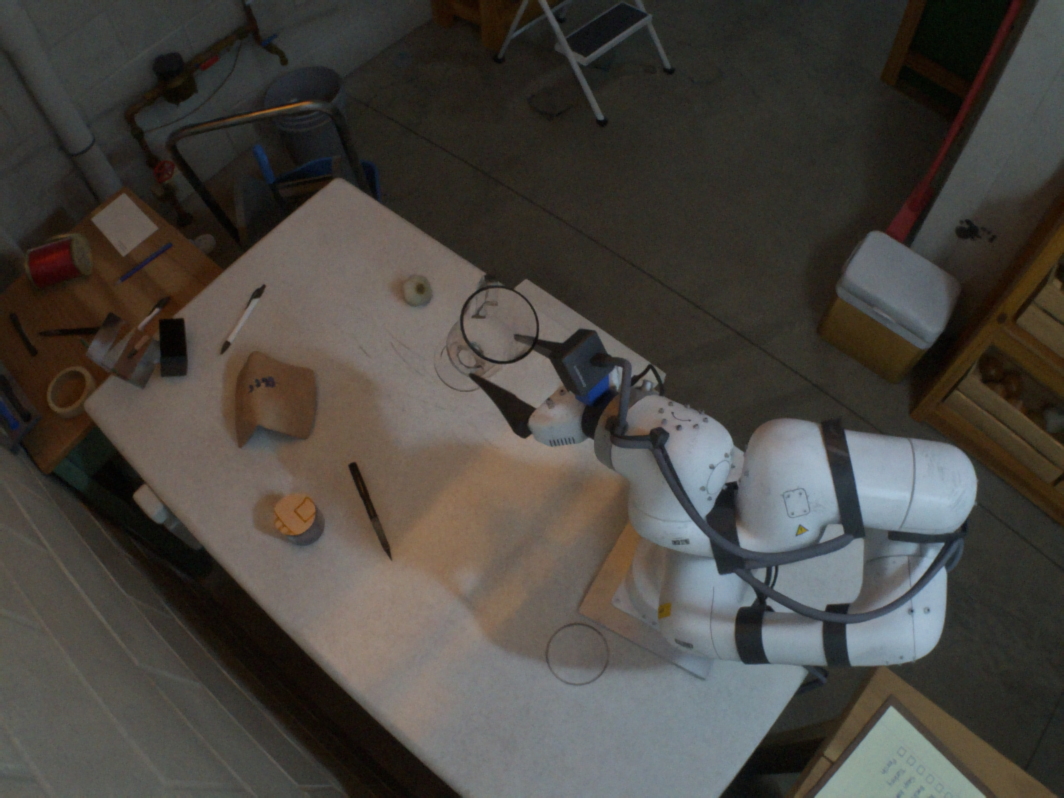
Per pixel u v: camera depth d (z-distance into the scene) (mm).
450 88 2693
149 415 1139
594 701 941
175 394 1155
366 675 961
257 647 1763
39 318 1357
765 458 599
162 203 2419
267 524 1056
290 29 2390
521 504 1064
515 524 1051
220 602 1863
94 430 1288
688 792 885
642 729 923
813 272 2285
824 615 599
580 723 929
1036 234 1590
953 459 574
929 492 568
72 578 884
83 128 1897
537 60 2757
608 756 909
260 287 1231
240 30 2129
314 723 1488
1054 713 1655
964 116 1680
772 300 2239
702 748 909
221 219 1542
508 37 2603
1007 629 1768
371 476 1087
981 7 2219
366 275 1246
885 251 1950
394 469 1091
